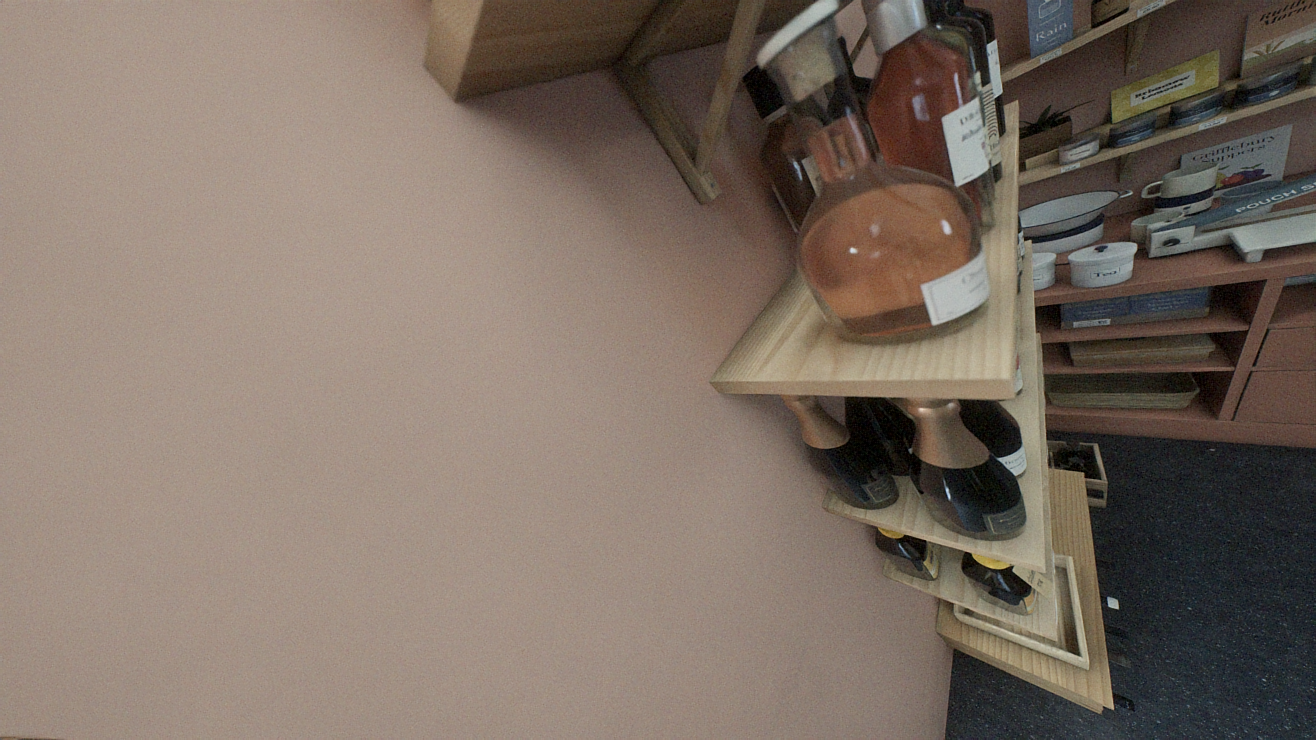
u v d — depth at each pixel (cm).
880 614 67.7
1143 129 89.7
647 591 30.5
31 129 12.8
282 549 16.4
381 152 19.6
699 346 36.6
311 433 17.2
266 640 15.9
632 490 30.0
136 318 14.1
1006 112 60.7
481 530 22.0
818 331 33.8
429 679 19.9
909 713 76.3
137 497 13.9
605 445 28.4
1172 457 117.8
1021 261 69.6
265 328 16.4
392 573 19.0
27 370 12.5
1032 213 122.4
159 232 14.5
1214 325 92.5
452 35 18.5
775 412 46.0
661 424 32.5
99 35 13.8
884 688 67.1
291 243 17.1
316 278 17.6
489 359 22.9
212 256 15.4
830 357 29.5
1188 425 115.4
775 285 47.6
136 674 13.7
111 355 13.7
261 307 16.3
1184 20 84.2
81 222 13.4
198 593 14.7
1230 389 101.4
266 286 16.5
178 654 14.3
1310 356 87.3
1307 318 83.4
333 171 18.2
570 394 26.6
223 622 15.1
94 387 13.4
